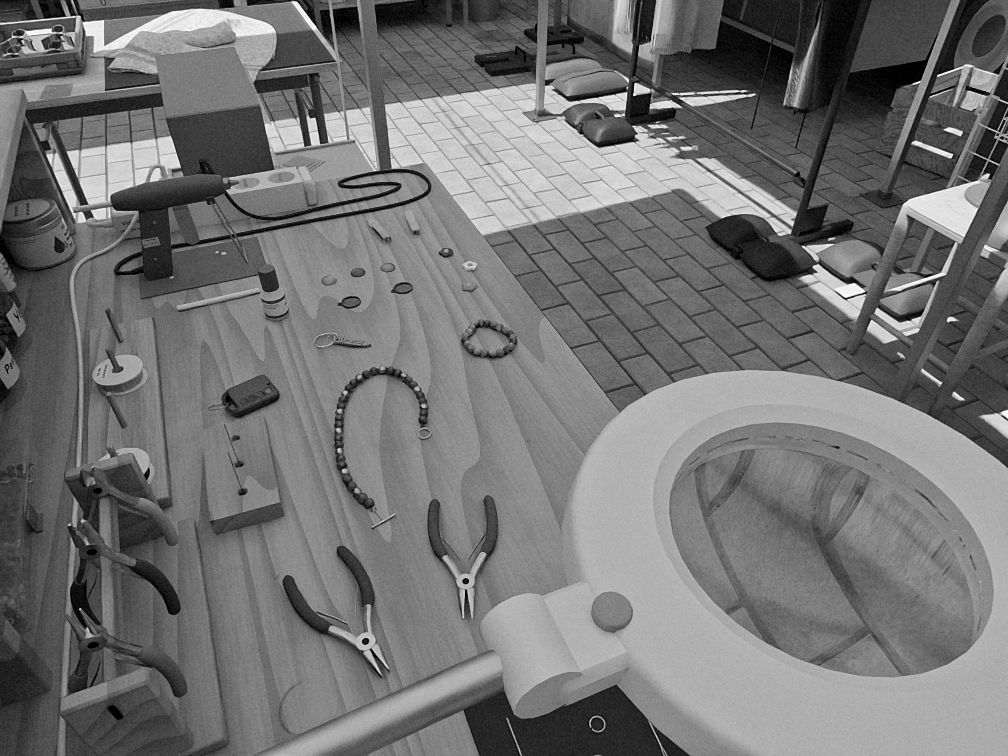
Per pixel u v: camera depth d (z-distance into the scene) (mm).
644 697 201
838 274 2296
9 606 578
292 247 1009
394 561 621
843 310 2178
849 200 2706
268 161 1162
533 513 660
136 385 767
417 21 4443
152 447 702
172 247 1003
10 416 753
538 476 694
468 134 3154
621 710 523
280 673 546
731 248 2392
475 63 3860
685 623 206
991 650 201
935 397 1799
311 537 639
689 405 275
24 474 680
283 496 674
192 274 953
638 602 212
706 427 267
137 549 615
